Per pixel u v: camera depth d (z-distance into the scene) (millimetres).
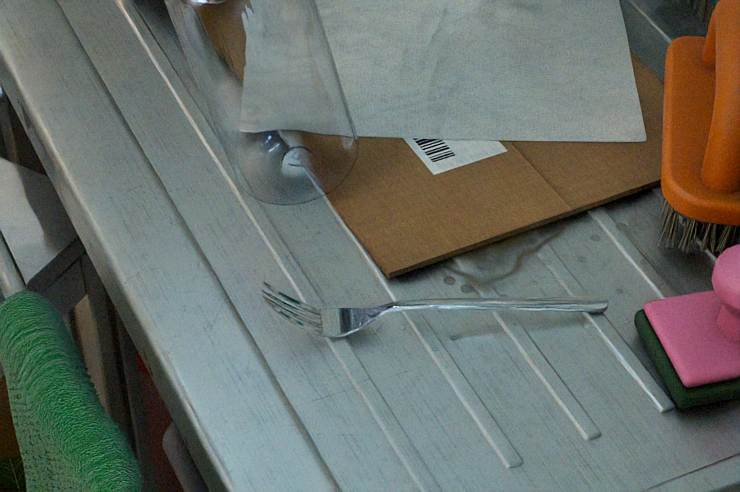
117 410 1199
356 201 930
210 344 850
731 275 819
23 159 1183
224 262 901
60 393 862
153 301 870
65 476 866
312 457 800
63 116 977
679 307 862
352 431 819
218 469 795
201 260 895
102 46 1035
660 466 814
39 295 916
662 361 846
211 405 821
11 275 935
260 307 877
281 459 798
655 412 839
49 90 994
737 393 839
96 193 929
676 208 898
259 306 878
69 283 1081
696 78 956
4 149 1934
